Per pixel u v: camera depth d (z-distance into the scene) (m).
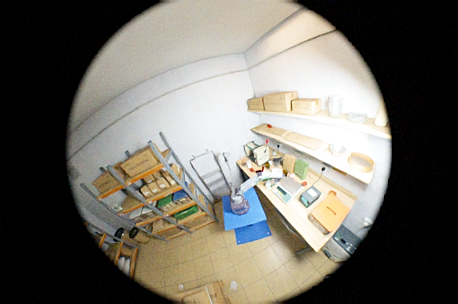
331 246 0.623
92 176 0.939
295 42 0.549
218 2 0.286
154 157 0.975
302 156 1.131
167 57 0.685
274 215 1.513
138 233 1.398
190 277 0.926
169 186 1.135
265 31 0.663
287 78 0.837
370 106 0.330
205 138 1.479
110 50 0.279
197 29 0.476
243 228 1.482
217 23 0.467
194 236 1.547
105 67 0.360
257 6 0.344
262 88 1.246
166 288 0.760
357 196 0.550
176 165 1.466
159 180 1.072
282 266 0.836
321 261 0.685
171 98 1.098
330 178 0.823
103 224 1.175
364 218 0.468
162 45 0.500
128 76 0.628
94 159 0.899
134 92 0.890
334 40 0.320
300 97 0.822
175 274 0.966
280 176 0.846
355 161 0.473
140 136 1.111
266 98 0.999
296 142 0.893
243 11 0.384
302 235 0.591
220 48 0.875
